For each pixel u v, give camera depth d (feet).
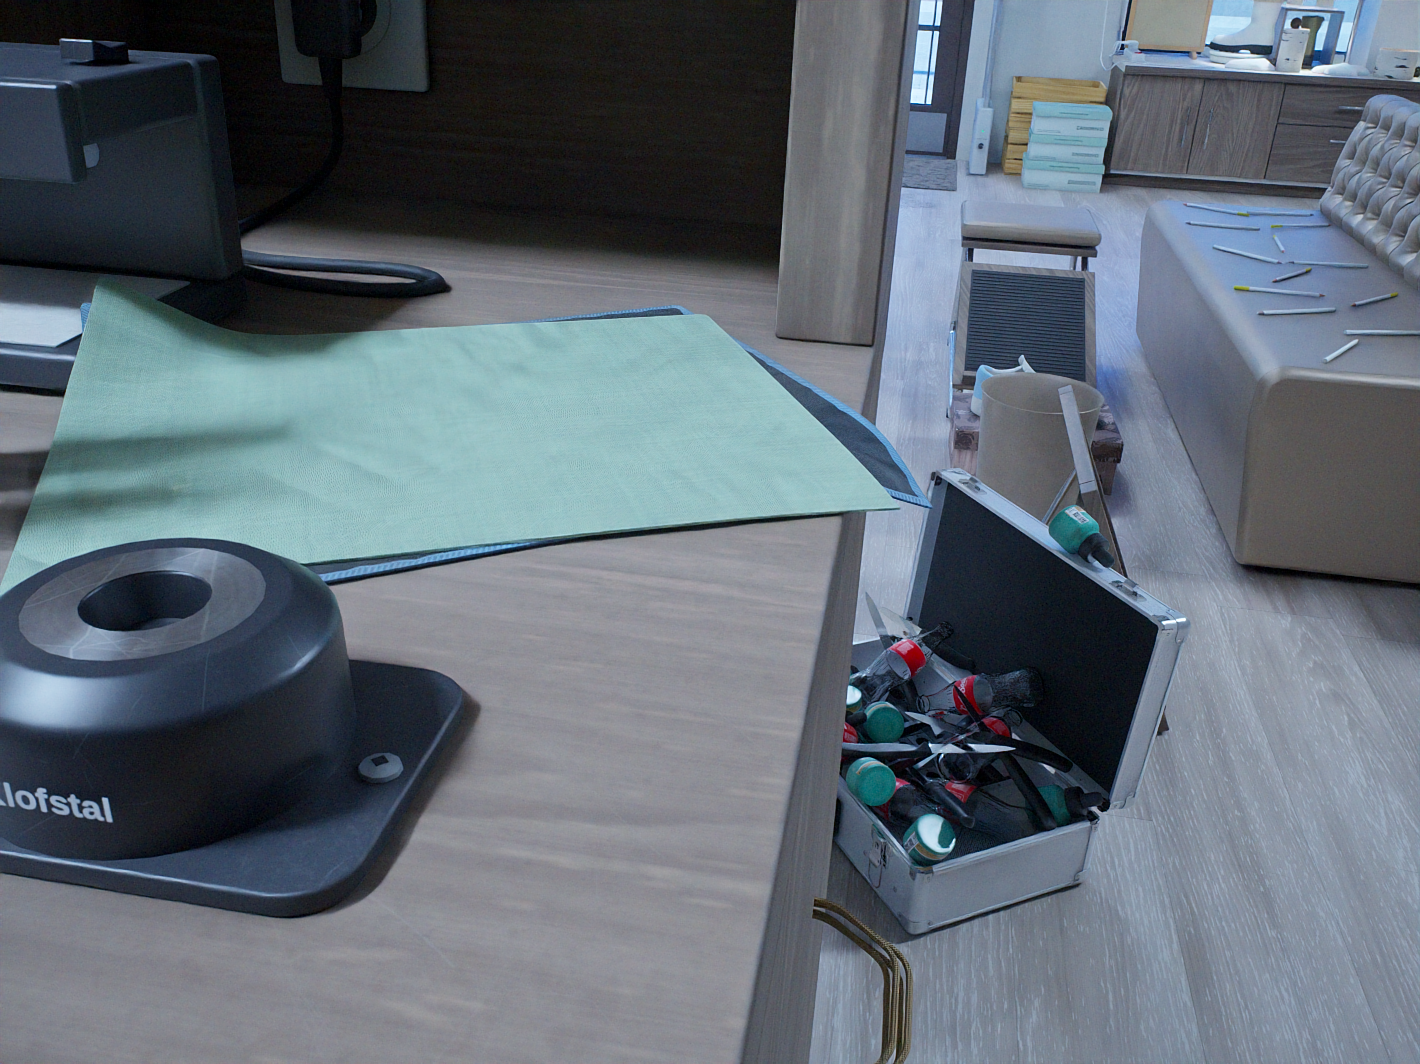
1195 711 6.228
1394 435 6.986
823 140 1.539
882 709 5.407
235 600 0.765
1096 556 4.969
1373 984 4.653
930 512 5.894
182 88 1.471
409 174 2.345
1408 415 6.927
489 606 1.007
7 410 1.339
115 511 1.114
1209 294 8.529
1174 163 18.203
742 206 2.262
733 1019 0.642
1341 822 5.494
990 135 19.873
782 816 0.789
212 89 1.532
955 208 16.759
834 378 1.529
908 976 1.612
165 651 0.712
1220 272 8.826
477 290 1.814
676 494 1.190
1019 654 5.467
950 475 5.741
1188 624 4.652
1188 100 17.817
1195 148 18.068
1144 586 7.385
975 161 18.797
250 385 1.408
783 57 2.142
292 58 2.261
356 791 0.768
